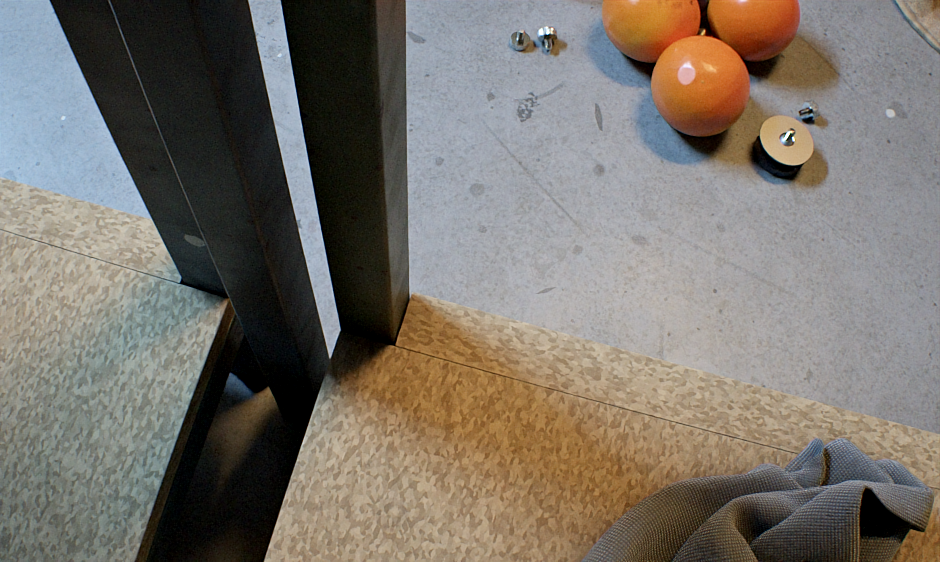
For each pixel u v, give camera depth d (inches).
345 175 13.98
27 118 28.28
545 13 30.77
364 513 18.37
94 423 18.70
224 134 12.13
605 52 30.27
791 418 19.58
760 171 28.86
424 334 19.89
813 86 30.33
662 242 27.69
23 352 19.19
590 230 27.71
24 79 28.87
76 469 18.30
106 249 20.24
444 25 30.34
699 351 26.43
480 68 29.74
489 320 20.08
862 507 17.38
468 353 19.78
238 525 23.86
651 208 28.11
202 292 19.97
